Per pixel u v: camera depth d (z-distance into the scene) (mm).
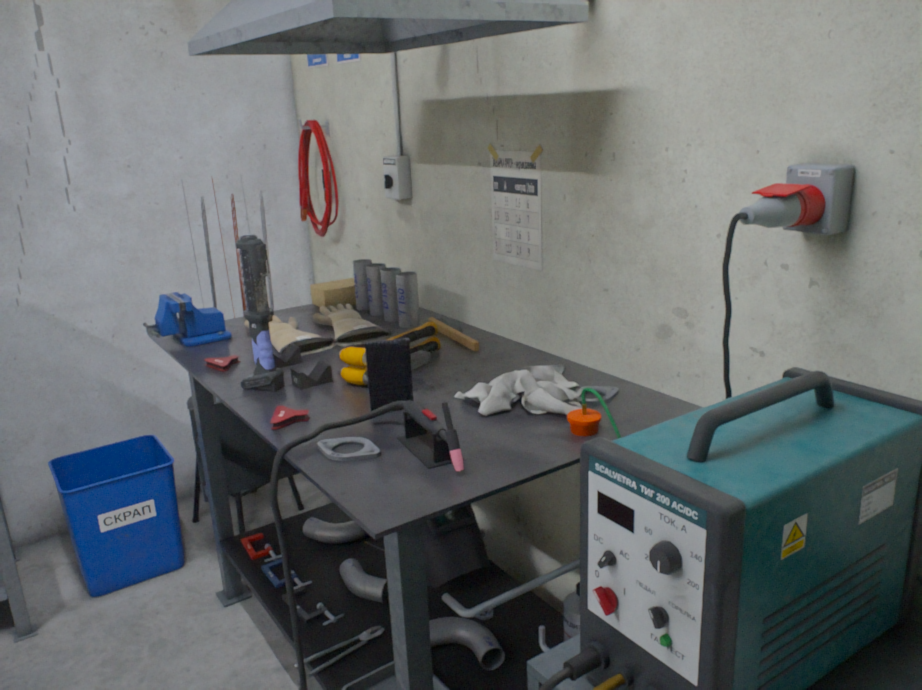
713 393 1608
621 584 1069
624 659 1099
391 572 1313
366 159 2658
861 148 1250
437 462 1354
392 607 1342
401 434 1486
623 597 1072
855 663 1208
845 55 1241
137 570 2575
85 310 2801
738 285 1501
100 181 2732
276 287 3187
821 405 1188
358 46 2109
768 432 1111
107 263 2806
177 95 2809
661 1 1513
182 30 2769
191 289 2996
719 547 907
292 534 2413
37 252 2673
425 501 1231
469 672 1793
